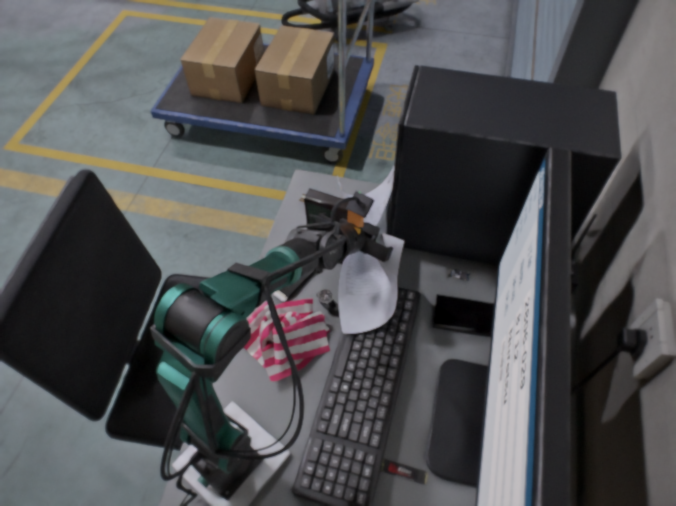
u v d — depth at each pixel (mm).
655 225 830
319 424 939
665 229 792
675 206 774
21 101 2663
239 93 2308
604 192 1112
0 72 2806
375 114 2542
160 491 1589
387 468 911
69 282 1080
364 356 1009
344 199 838
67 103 2645
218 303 604
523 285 732
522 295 726
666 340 699
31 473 1628
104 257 1195
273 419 966
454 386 981
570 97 916
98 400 1211
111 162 2397
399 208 1064
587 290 1097
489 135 866
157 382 1296
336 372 994
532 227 749
